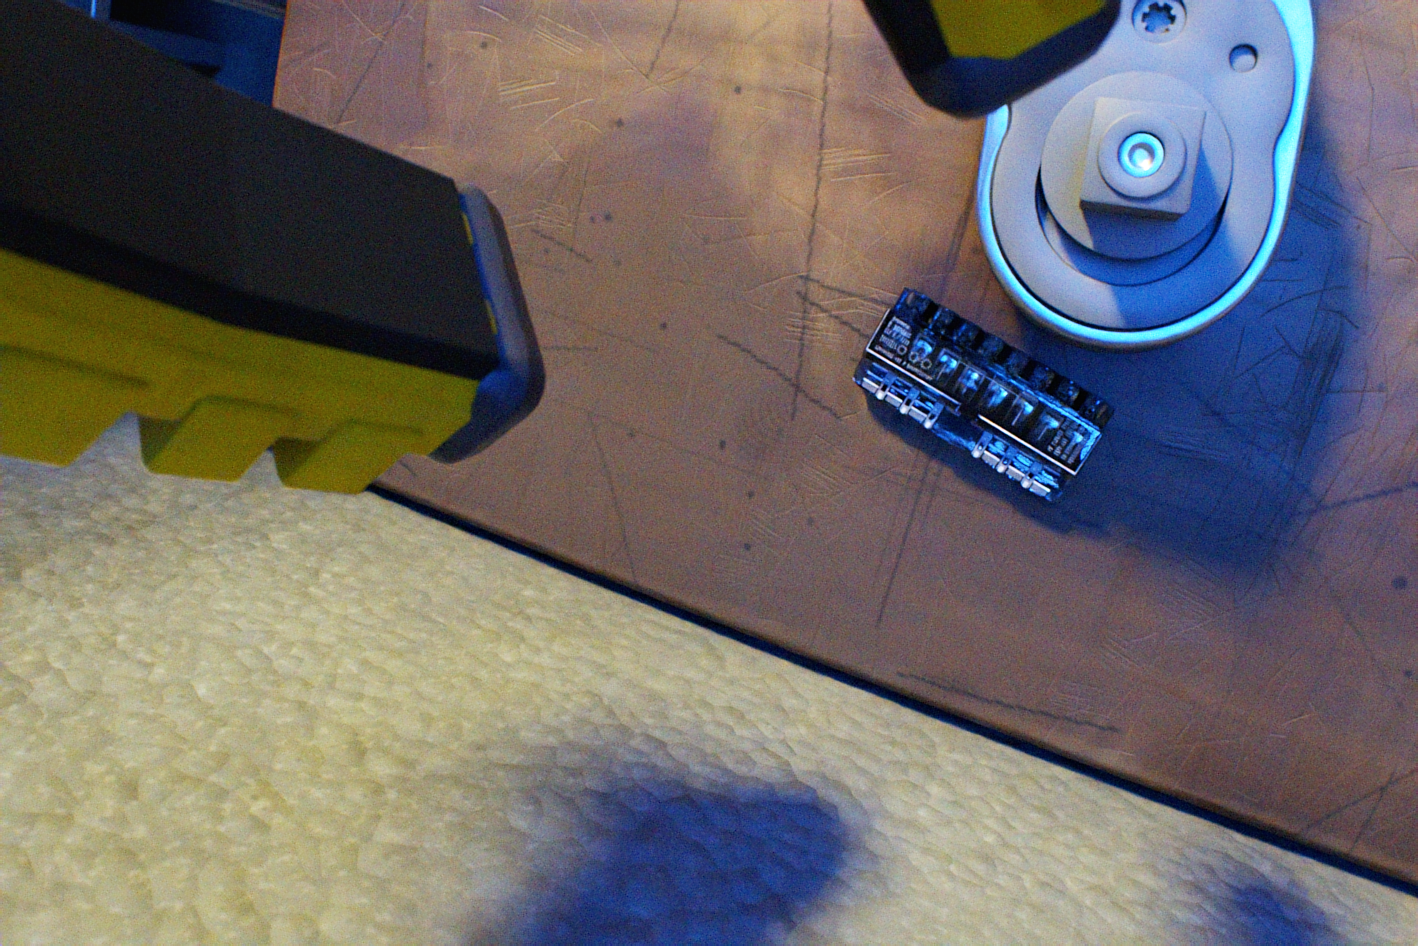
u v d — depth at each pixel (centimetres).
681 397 15.8
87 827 8.9
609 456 16.5
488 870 9.9
